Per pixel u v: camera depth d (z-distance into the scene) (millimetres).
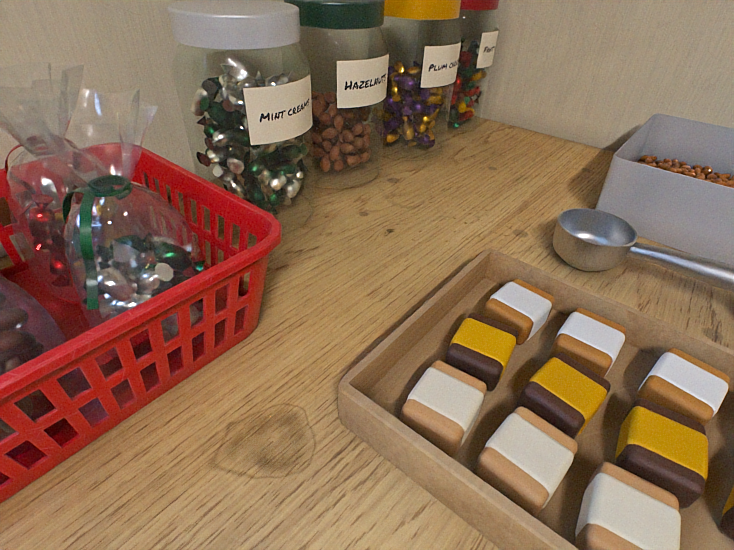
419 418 208
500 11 577
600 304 279
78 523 189
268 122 313
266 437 224
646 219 386
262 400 242
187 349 235
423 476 200
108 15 328
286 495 201
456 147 558
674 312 314
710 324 305
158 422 229
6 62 294
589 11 515
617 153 392
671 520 173
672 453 196
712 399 221
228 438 223
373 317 299
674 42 479
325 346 276
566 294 291
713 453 219
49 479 203
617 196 392
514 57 593
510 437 200
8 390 158
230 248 291
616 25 505
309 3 354
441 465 185
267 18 282
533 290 288
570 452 196
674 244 382
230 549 183
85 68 330
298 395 246
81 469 207
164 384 237
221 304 298
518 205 437
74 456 212
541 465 189
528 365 261
